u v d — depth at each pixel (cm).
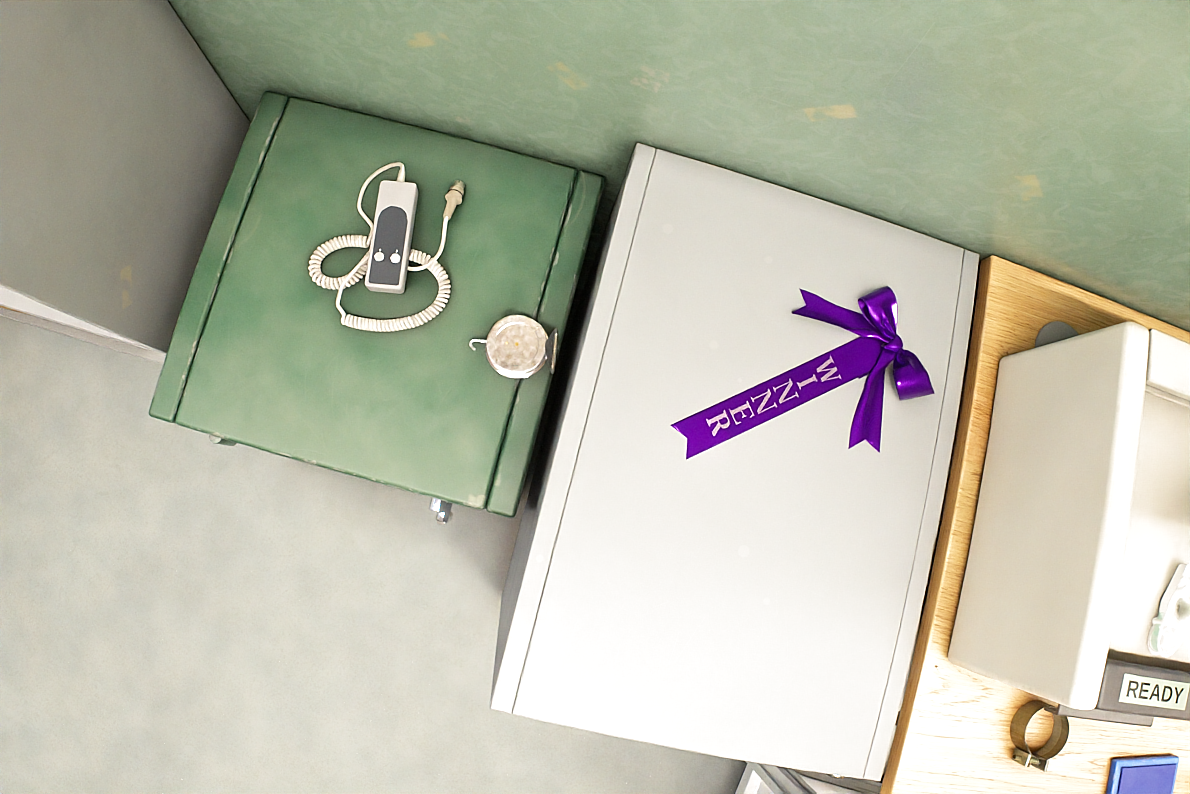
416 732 131.8
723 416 72.9
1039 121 53.9
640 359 72.8
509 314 82.0
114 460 131.8
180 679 127.7
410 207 78.5
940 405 76.0
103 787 122.4
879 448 74.3
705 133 71.2
